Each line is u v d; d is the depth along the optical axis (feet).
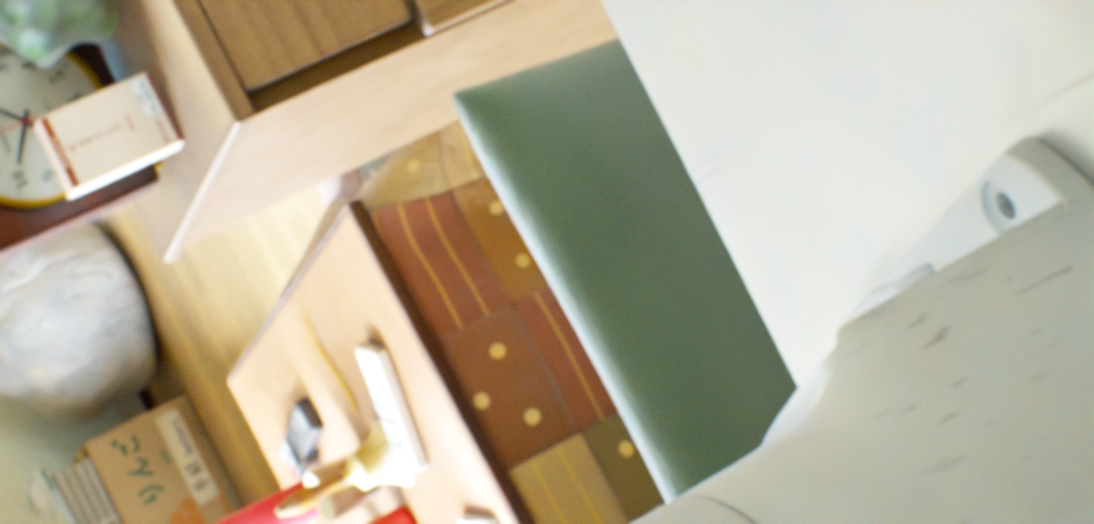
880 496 1.854
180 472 16.615
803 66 2.409
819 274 2.558
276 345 9.858
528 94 5.658
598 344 5.599
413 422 8.738
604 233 5.588
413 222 8.410
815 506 1.853
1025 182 2.102
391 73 5.843
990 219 2.182
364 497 9.258
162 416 16.671
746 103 2.540
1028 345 1.946
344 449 9.644
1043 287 1.988
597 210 5.596
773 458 1.932
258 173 6.122
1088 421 1.892
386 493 9.406
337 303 8.940
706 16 2.535
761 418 5.584
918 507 1.846
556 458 8.353
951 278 2.017
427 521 9.107
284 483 10.656
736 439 5.541
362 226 8.396
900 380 1.945
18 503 17.232
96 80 5.999
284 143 5.952
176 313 16.094
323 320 9.173
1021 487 1.861
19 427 17.387
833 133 2.413
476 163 8.427
